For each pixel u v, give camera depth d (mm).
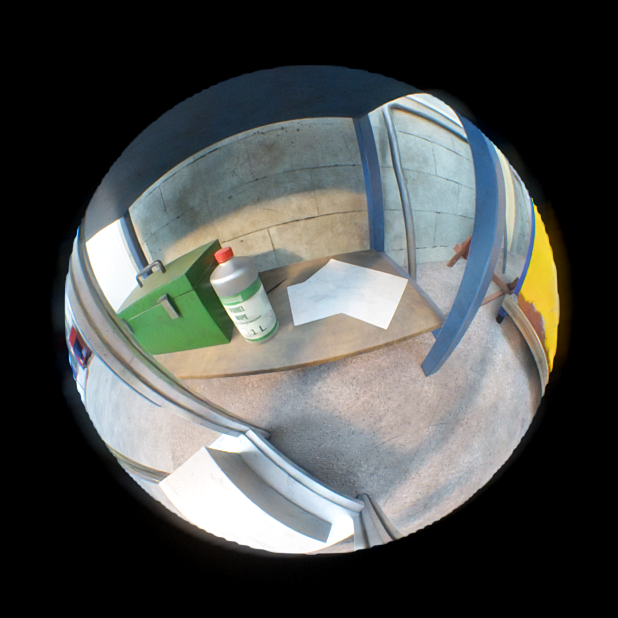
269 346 369
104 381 485
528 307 231
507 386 234
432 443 258
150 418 375
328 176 538
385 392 421
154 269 639
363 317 384
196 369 343
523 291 258
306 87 83
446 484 125
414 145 393
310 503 140
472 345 426
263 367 330
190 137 150
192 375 330
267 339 374
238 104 101
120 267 529
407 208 479
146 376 107
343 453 314
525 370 201
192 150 229
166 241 571
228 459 180
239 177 485
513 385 215
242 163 444
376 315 380
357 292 451
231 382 525
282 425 399
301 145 429
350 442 335
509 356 304
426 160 442
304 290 498
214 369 339
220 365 346
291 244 728
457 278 716
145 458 193
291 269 609
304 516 104
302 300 466
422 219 681
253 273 296
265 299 341
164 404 127
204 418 190
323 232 709
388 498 172
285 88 79
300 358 334
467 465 135
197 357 372
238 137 350
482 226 138
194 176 417
